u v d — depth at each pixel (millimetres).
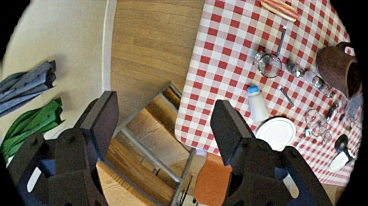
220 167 1006
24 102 513
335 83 230
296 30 307
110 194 682
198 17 995
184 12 1003
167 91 1320
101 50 1247
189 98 524
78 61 1022
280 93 420
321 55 271
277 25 326
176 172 1968
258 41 372
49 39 649
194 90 504
